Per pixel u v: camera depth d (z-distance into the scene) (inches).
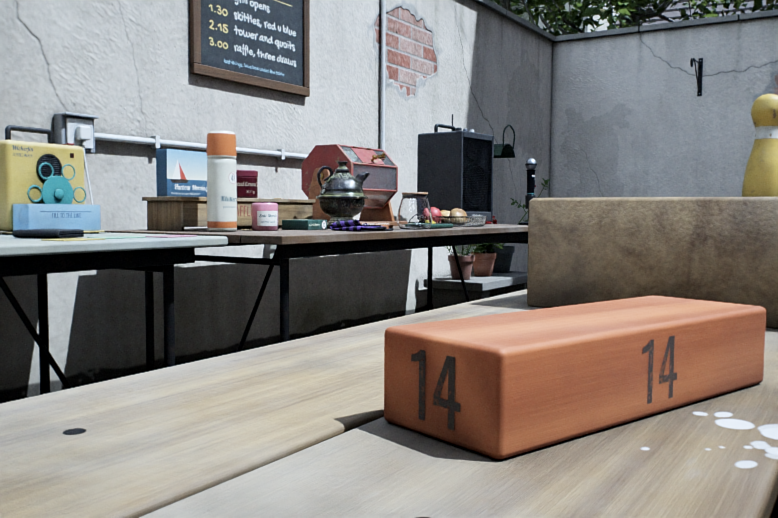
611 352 9.02
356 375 12.03
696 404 10.36
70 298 88.92
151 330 90.87
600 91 207.54
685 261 18.24
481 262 161.76
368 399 10.51
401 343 9.01
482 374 8.01
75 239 60.40
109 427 9.09
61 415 9.60
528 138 202.32
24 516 6.46
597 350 8.84
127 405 10.11
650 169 201.59
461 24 167.75
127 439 8.62
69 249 57.56
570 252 20.01
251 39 111.76
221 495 6.96
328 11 127.66
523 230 124.46
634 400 9.38
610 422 9.09
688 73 195.26
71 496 6.91
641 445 8.53
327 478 7.42
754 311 11.27
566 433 8.56
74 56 88.03
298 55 120.86
